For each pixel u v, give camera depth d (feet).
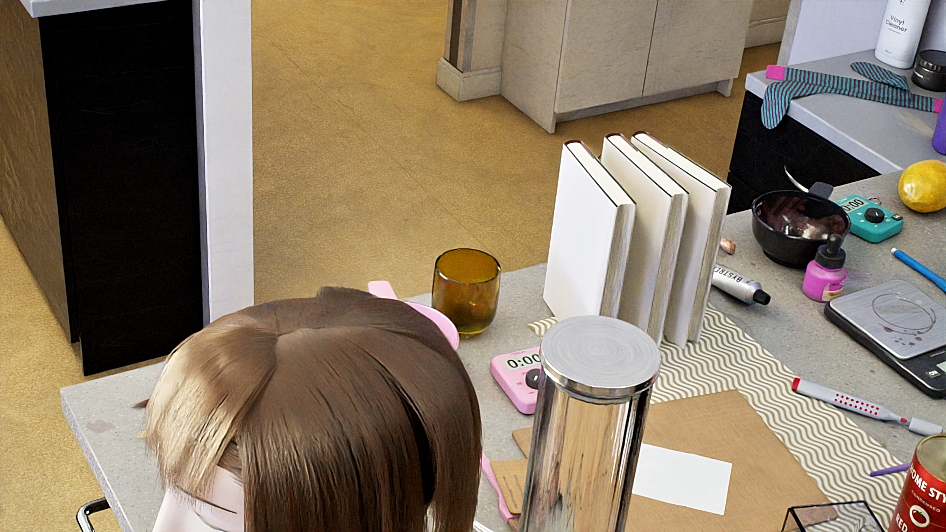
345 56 14.303
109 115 8.518
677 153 5.065
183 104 8.750
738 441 4.750
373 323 2.815
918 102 7.878
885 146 7.378
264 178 11.991
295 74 13.836
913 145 7.416
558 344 3.553
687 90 14.089
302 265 10.861
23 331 9.837
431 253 11.165
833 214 5.909
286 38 14.573
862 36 8.766
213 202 9.062
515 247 11.348
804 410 4.957
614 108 13.677
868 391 5.096
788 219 6.012
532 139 13.034
